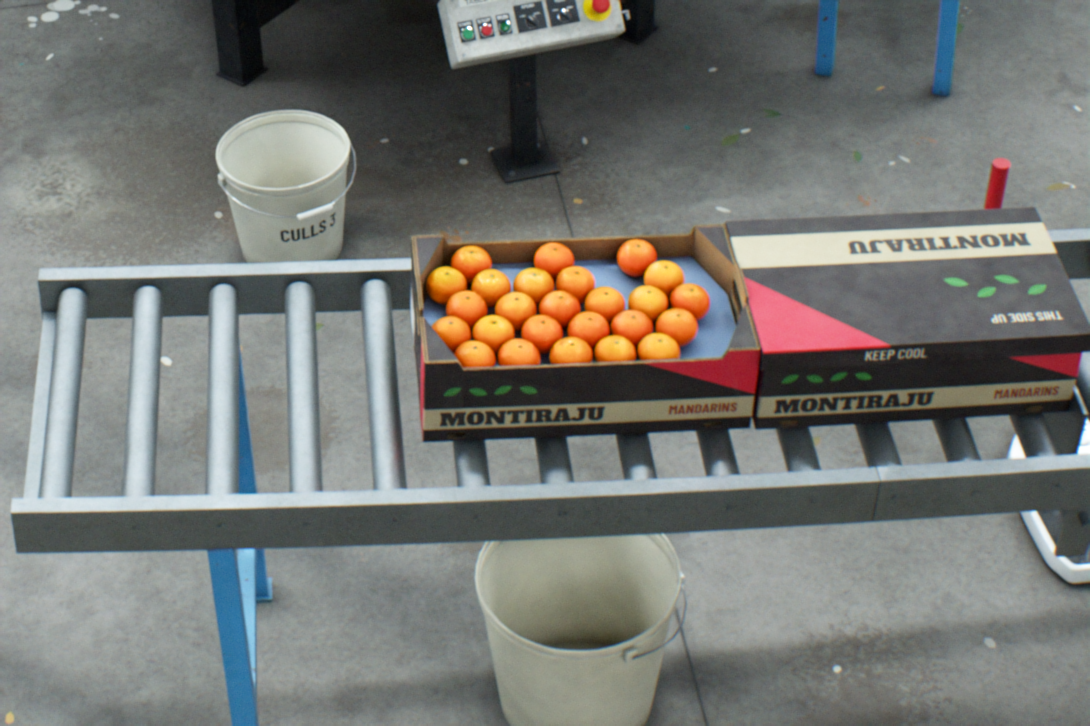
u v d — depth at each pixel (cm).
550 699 352.3
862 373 317.6
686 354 324.0
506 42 470.0
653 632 345.6
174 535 317.5
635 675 350.1
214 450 327.0
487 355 319.7
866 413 321.8
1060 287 322.2
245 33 538.7
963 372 317.5
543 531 316.6
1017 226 335.3
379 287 357.3
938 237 334.3
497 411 322.2
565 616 380.6
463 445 325.2
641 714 361.0
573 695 349.9
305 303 354.9
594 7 468.9
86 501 316.9
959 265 328.2
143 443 328.7
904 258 330.5
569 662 344.1
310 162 489.7
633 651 342.6
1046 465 311.1
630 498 312.9
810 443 321.2
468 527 316.1
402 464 323.6
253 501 315.4
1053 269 325.9
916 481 311.3
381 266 359.8
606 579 374.7
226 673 333.0
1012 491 312.6
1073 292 321.0
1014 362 316.5
